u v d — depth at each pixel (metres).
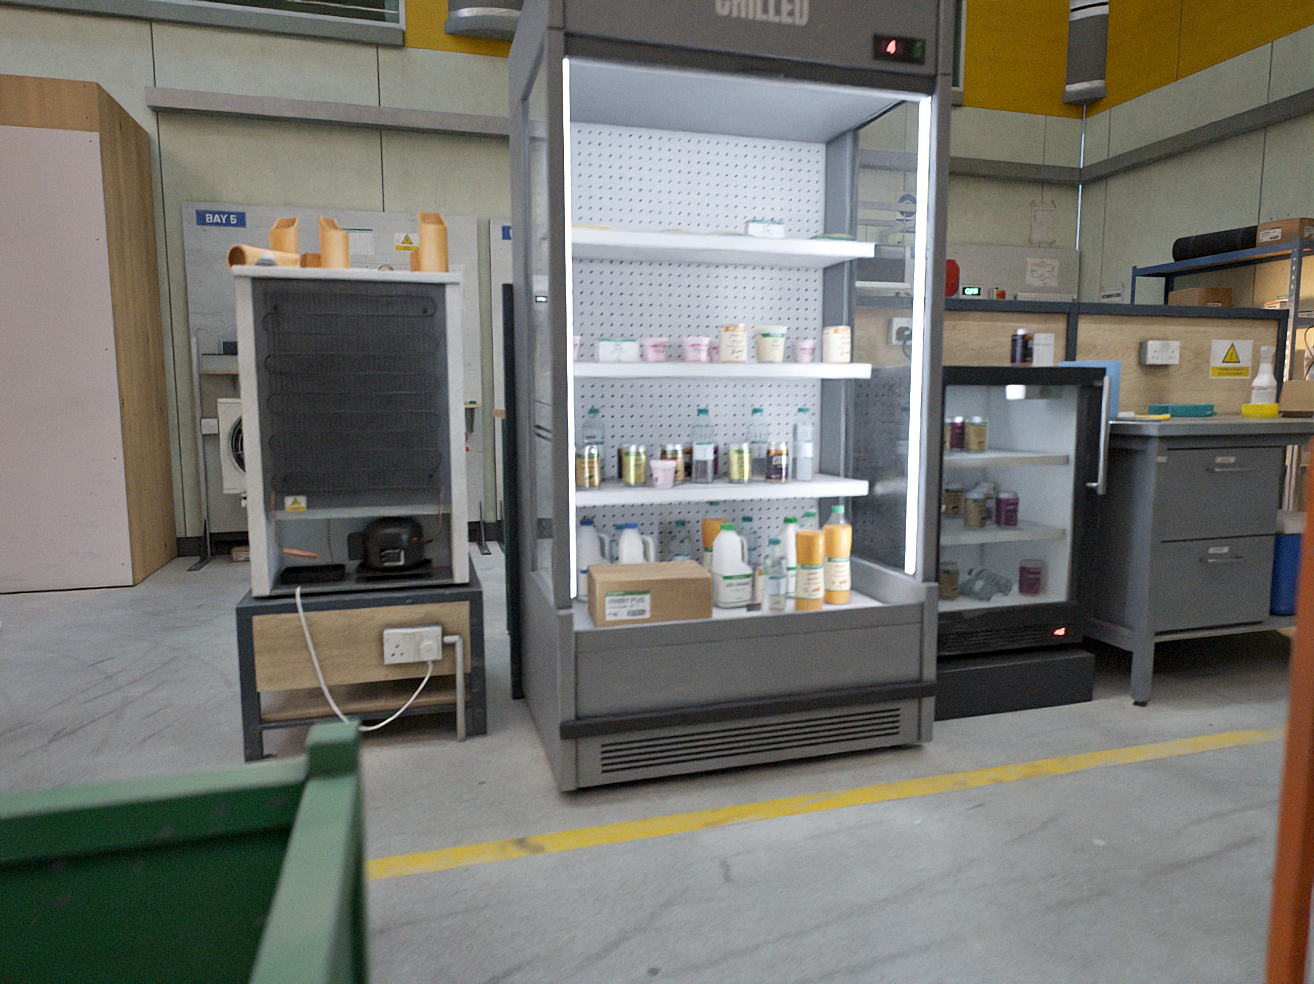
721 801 1.936
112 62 4.573
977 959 1.391
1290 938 0.967
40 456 3.980
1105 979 1.342
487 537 5.424
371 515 2.239
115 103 4.137
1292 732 0.957
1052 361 3.017
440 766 2.125
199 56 4.683
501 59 5.128
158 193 4.700
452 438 2.237
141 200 4.489
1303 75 4.779
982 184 6.149
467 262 5.132
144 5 4.555
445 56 5.038
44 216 3.881
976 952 1.409
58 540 4.038
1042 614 2.475
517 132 2.238
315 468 2.149
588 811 1.892
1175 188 5.599
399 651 2.178
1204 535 2.509
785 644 2.048
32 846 0.618
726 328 2.255
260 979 0.436
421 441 2.215
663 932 1.464
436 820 1.855
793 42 1.909
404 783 2.033
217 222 4.732
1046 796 1.954
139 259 4.420
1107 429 2.393
